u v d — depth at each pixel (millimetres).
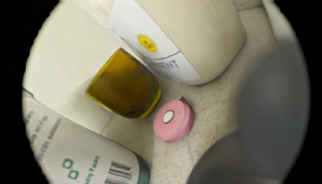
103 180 86
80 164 78
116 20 107
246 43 129
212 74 123
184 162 104
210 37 102
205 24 96
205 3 90
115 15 99
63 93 240
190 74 127
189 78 134
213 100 119
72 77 242
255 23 136
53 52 214
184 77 137
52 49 212
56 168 66
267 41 111
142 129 174
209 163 65
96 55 257
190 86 155
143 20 91
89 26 236
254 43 121
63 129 82
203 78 128
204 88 137
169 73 152
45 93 222
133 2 81
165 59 124
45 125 71
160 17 87
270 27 116
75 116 261
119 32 135
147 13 86
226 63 120
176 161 109
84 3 119
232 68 125
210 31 100
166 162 116
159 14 86
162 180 107
